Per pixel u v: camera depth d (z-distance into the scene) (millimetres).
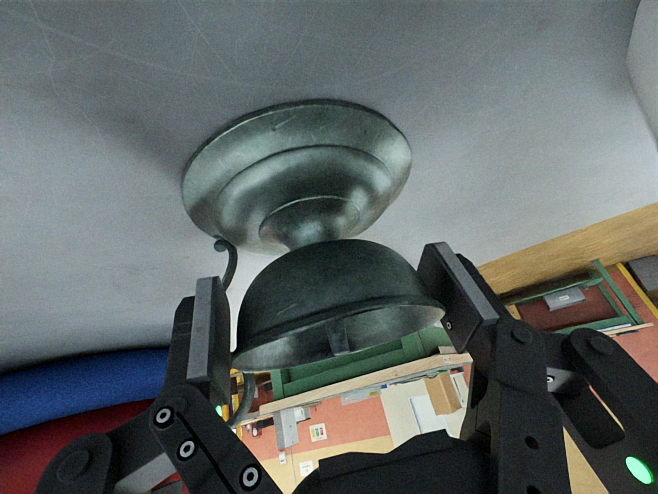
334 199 123
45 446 251
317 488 70
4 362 251
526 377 86
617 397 83
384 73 101
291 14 80
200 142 108
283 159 107
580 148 168
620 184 221
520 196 202
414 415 5164
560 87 125
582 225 281
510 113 131
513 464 68
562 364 94
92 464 72
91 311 207
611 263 4334
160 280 191
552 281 4628
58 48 77
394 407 5356
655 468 78
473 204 197
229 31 81
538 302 4711
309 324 84
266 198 116
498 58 106
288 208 121
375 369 1068
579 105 138
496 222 231
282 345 141
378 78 102
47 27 74
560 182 197
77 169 107
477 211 207
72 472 70
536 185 193
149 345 304
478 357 105
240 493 64
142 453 78
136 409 295
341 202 126
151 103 92
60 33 75
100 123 95
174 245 160
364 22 86
